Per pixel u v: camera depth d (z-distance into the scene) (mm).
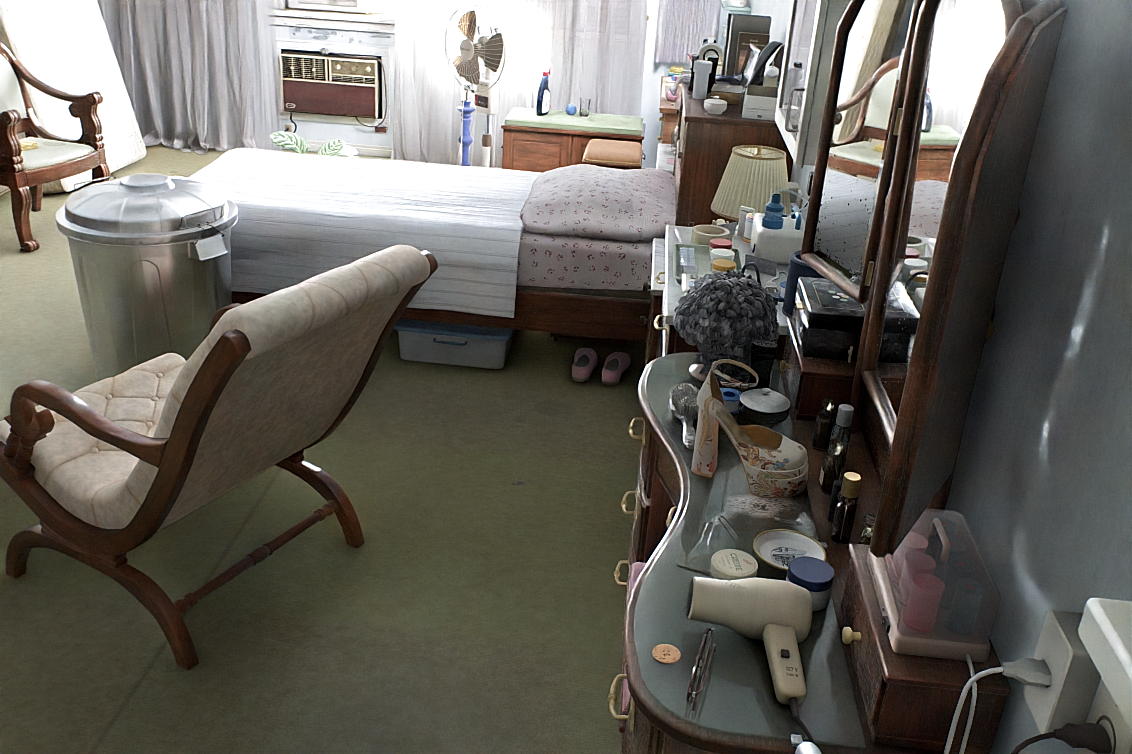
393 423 3578
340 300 2165
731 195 3104
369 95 6639
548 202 3854
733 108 3657
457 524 3046
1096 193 1168
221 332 2016
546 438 3547
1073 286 1206
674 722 1316
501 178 4424
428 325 3991
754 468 1794
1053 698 1076
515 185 4327
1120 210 1106
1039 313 1299
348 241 3750
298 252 3783
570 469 3369
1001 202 1162
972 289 1165
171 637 2417
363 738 2275
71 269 4707
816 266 2151
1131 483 1029
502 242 3724
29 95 5413
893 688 1262
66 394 2333
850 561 1496
